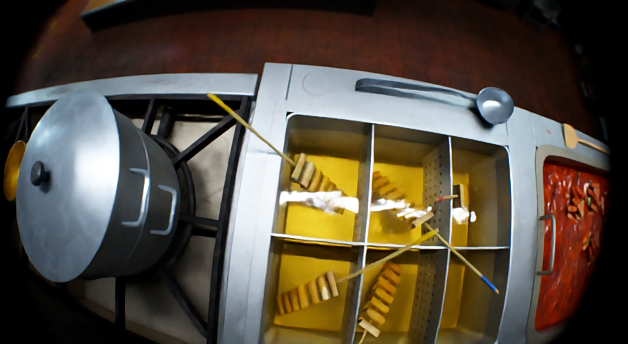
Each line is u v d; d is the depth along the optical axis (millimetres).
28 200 243
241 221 405
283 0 1511
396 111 448
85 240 241
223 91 524
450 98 455
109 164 266
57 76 1564
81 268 234
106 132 277
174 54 1514
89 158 262
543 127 442
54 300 382
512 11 1680
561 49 1599
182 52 1515
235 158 484
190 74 538
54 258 231
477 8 1644
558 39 1639
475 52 1505
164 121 580
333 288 406
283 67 473
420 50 1492
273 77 467
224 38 1530
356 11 1534
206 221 454
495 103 440
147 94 533
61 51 1653
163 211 386
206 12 1608
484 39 1545
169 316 501
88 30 1685
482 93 441
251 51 1493
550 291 390
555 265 406
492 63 1485
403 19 1564
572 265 399
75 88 552
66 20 1805
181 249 452
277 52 1486
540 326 369
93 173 258
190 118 621
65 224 238
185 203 569
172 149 500
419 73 1445
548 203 445
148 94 533
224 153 597
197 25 1576
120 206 276
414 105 451
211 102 525
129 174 297
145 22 1627
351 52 1481
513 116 447
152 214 354
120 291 422
